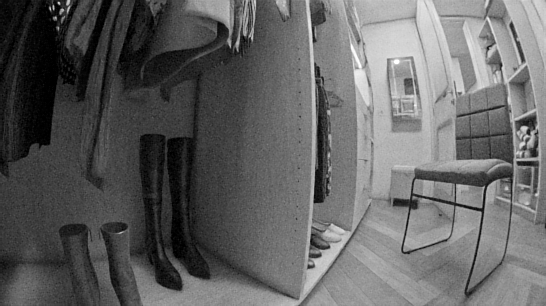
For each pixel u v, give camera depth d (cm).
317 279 56.4
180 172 63.4
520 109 51.9
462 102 64.7
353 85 100.6
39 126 27.0
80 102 46.5
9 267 16.5
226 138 69.2
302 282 46.5
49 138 32.2
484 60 102.6
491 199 102.4
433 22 107.9
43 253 31.7
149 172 54.8
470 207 36.1
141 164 55.9
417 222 116.4
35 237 30.3
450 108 111.0
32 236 29.3
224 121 70.4
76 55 16.6
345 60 103.4
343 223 101.9
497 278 21.7
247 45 45.1
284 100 53.1
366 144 132.4
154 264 51.2
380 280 59.1
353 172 100.1
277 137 54.3
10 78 8.0
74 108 44.9
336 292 57.7
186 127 82.8
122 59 39.3
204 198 77.6
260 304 44.6
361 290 55.9
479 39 100.6
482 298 20.7
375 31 216.0
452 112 107.0
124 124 60.8
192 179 84.6
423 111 178.0
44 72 21.2
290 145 51.3
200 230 79.6
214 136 74.2
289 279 49.0
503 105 33.4
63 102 41.2
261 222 56.9
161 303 39.2
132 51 33.7
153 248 53.6
